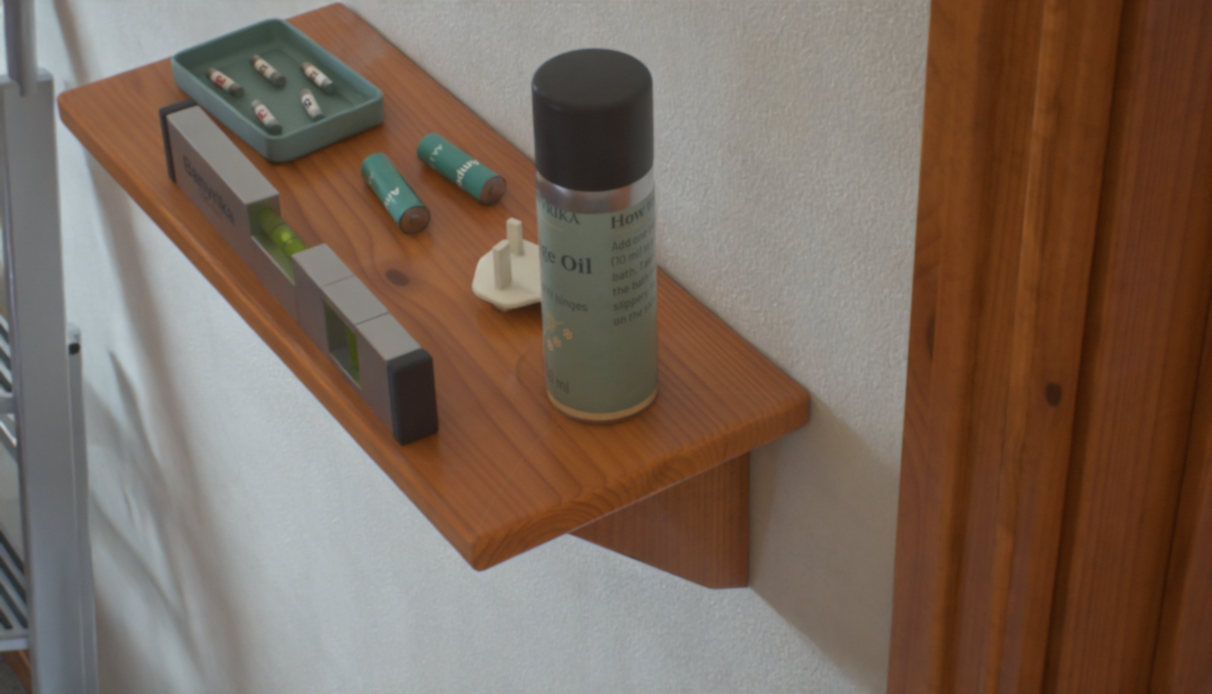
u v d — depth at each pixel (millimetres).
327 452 1525
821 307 945
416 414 945
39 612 1971
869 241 899
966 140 789
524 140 1120
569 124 875
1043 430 823
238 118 1125
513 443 951
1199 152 776
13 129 1728
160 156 1126
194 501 1837
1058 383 809
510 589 1339
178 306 1690
